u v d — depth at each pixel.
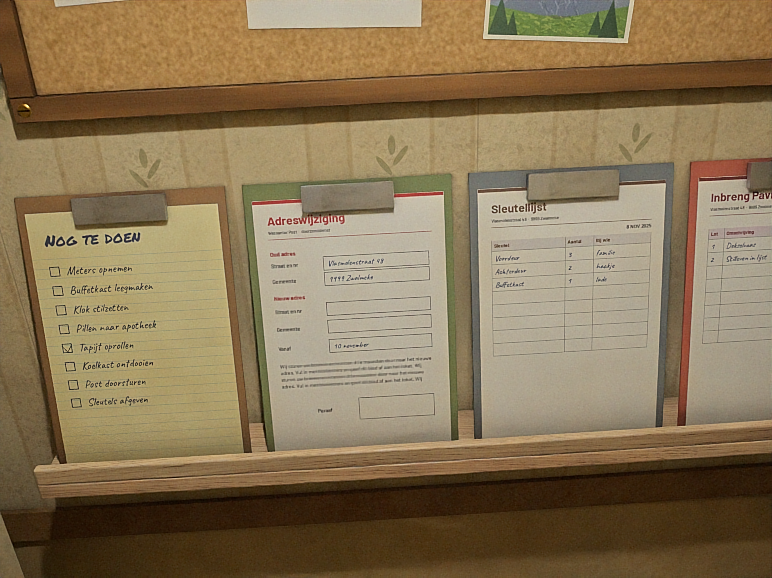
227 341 0.802
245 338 0.847
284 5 0.681
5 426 0.887
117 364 0.804
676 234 0.813
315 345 0.807
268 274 0.786
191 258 0.778
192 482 0.812
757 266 0.803
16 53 0.682
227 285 0.788
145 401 0.815
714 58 0.721
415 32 0.698
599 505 0.976
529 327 0.810
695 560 1.043
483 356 0.817
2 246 0.783
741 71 0.720
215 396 0.817
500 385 0.826
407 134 0.750
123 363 0.804
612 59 0.717
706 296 0.809
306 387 0.818
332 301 0.795
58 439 0.824
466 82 0.713
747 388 0.838
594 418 0.840
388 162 0.762
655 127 0.758
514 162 0.768
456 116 0.744
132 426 0.822
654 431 0.814
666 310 0.812
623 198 0.779
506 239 0.786
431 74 0.717
